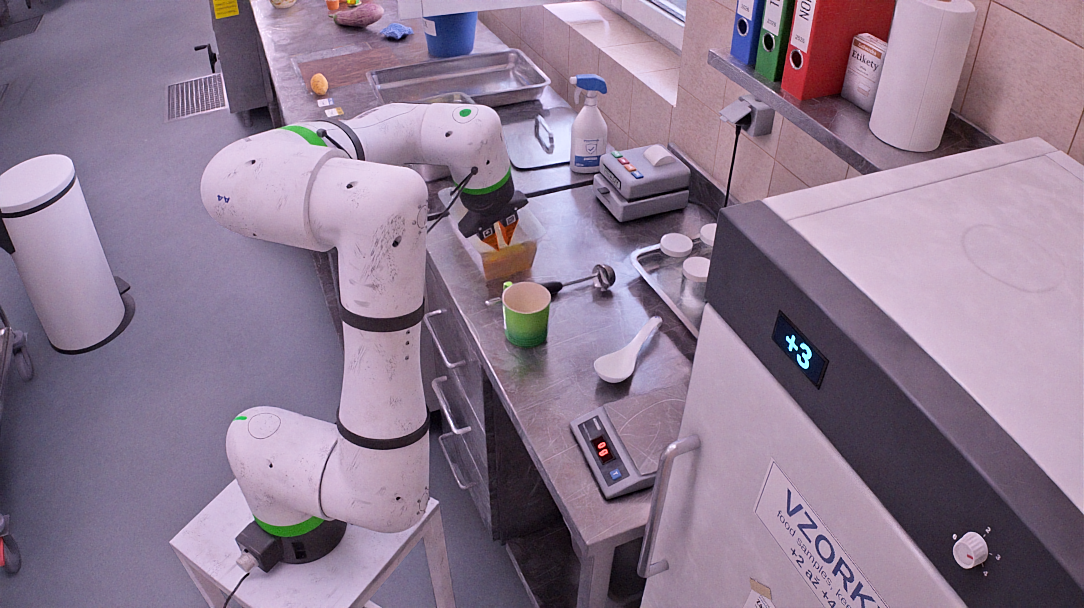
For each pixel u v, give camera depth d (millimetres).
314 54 2696
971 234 765
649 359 1486
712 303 845
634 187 1774
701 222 1849
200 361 2669
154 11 5777
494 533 1929
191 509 2178
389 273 870
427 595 2007
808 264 716
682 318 1519
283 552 1146
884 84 1075
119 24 5586
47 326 2595
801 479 759
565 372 1456
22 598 1869
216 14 3580
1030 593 488
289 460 1023
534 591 1815
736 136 1661
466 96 2181
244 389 2572
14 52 5301
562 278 1673
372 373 927
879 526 653
